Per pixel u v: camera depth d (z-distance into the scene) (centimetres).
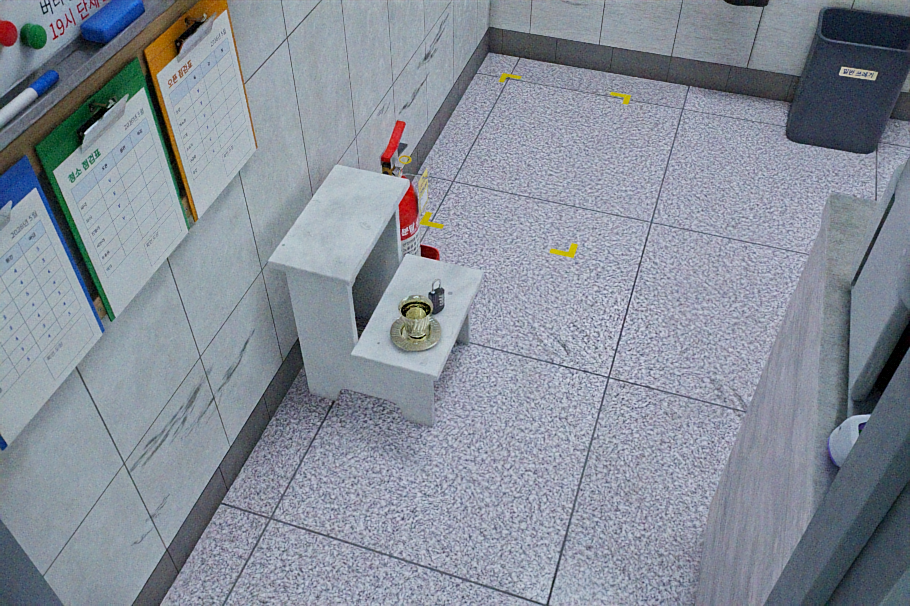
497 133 283.7
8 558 116.0
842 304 105.5
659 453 197.4
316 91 187.3
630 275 237.5
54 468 131.2
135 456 151.8
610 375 213.2
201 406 170.4
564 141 280.5
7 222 107.6
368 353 188.1
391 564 178.8
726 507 150.0
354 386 200.9
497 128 285.7
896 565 40.2
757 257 242.3
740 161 272.7
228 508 187.9
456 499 189.2
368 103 217.5
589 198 260.5
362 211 185.6
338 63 194.9
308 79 182.3
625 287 234.3
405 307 188.0
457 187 264.3
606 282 235.6
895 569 40.3
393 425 202.9
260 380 193.8
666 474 193.6
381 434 201.1
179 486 169.5
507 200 260.0
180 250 150.1
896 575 39.9
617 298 231.4
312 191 197.1
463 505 188.2
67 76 108.7
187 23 134.7
